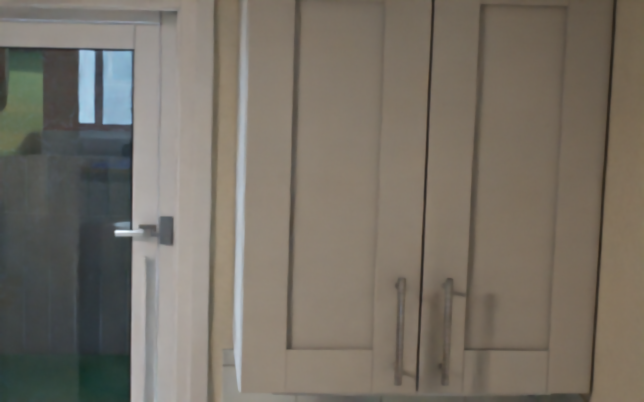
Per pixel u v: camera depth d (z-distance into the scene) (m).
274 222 2.394
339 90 2.375
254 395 2.779
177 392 2.763
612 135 2.399
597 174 2.427
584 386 2.487
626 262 2.317
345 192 2.404
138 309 2.864
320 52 2.362
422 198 2.409
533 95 2.404
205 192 2.699
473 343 2.466
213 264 2.736
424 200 2.425
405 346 2.448
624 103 2.338
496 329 2.465
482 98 2.397
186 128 2.680
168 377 2.883
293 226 2.406
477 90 2.394
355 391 2.454
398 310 2.393
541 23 2.385
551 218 2.441
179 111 2.676
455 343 2.455
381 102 2.384
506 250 2.444
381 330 2.440
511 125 2.409
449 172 2.405
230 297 2.749
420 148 2.394
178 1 2.641
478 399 2.819
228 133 2.697
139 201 2.828
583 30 2.385
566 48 2.388
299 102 2.373
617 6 2.381
